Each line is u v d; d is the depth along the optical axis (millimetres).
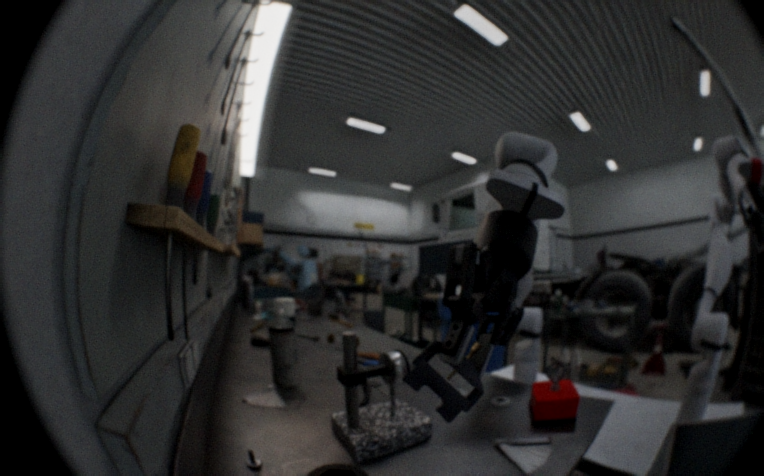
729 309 962
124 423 66
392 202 13995
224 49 339
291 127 7567
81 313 62
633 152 7637
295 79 5307
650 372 1463
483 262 242
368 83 5693
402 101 6492
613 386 1253
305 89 5713
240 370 569
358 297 10560
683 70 2667
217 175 662
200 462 173
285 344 545
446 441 345
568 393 355
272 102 6056
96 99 70
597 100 5244
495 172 258
